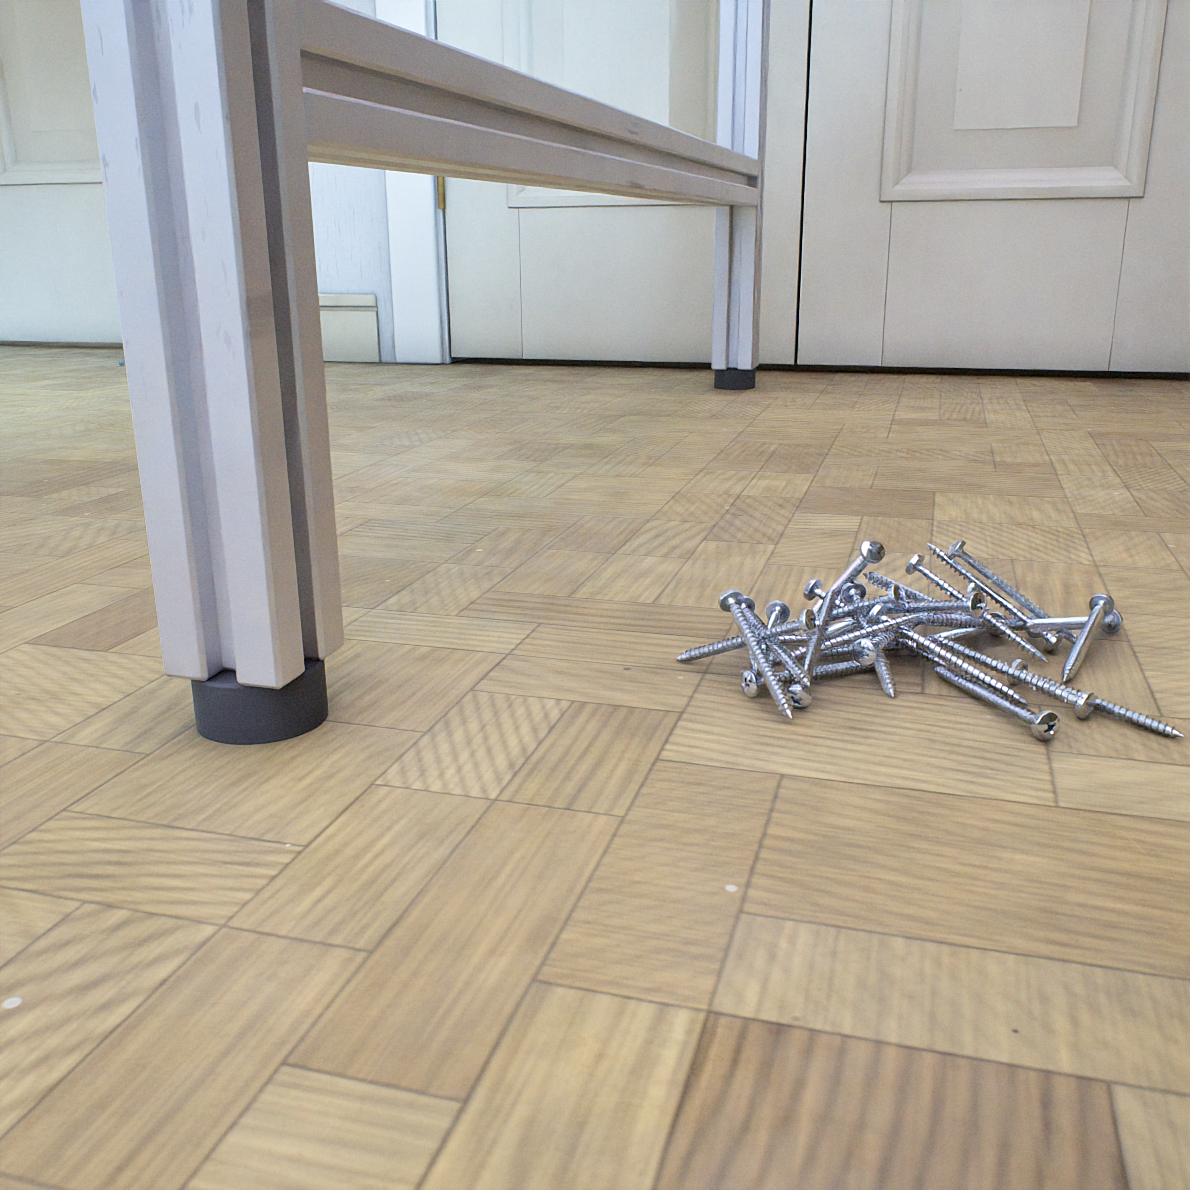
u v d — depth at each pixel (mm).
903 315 1294
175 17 303
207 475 352
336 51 358
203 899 281
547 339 1418
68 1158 202
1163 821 314
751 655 440
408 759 355
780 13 1242
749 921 270
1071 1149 202
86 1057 227
